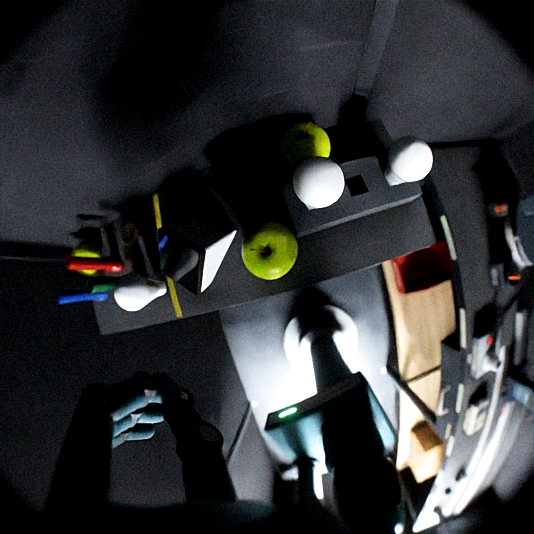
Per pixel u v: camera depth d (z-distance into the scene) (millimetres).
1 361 130
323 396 423
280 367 1201
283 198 271
